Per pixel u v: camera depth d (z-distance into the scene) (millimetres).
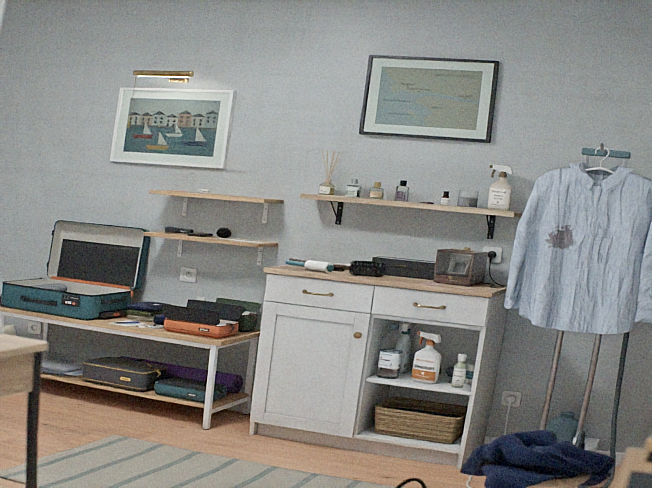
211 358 4261
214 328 4266
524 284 3810
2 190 5153
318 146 4525
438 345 4343
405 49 4364
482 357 3928
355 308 4057
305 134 4544
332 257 4523
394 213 4415
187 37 4736
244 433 4289
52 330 5074
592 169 3720
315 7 4502
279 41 4570
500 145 4238
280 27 4566
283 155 4585
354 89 4454
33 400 2078
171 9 4762
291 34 4548
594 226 3698
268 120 4604
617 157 3811
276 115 4590
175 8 4754
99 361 4576
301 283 4134
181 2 4742
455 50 4285
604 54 4059
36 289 4529
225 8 4660
